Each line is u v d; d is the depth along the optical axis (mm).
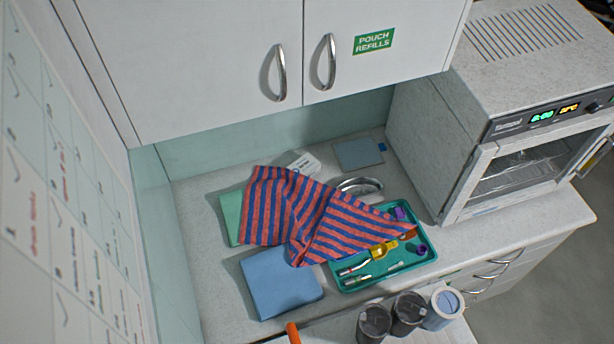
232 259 1462
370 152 1705
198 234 1507
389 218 1530
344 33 893
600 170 2789
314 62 928
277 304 1361
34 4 573
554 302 2323
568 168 1502
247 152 1629
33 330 330
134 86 823
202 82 869
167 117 911
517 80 1167
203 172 1634
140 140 937
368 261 1457
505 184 1517
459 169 1288
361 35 912
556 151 1562
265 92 949
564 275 2405
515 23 1292
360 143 1728
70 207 485
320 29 865
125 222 732
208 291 1402
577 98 1149
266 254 1430
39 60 526
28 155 413
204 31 781
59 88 575
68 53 678
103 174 678
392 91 1634
